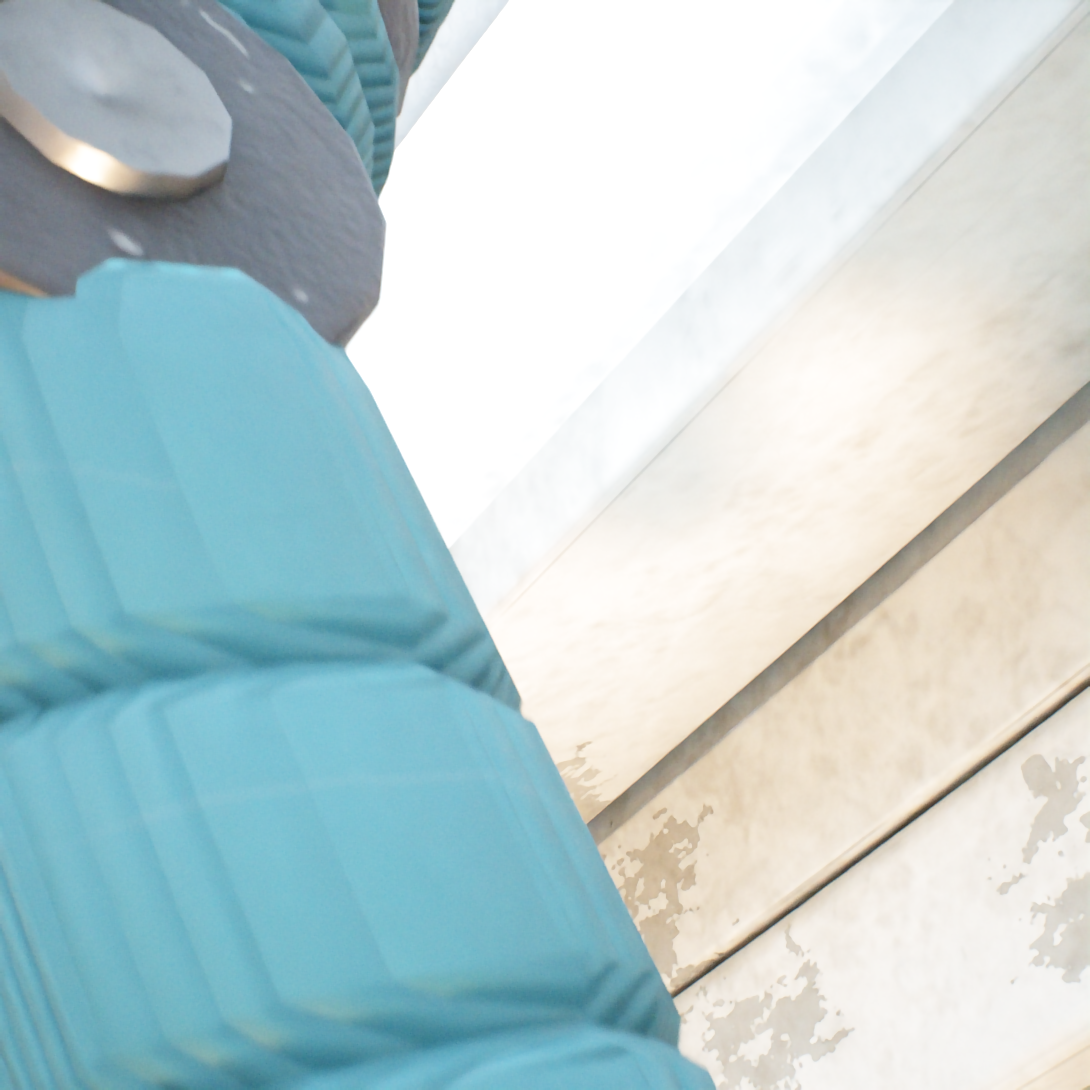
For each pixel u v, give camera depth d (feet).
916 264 0.971
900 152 0.928
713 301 1.018
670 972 1.338
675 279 1.025
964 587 1.174
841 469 1.107
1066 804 1.105
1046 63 0.874
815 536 1.159
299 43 0.168
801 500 1.122
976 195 0.938
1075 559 1.113
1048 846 1.112
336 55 0.172
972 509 1.184
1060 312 1.038
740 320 1.002
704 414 1.029
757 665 1.271
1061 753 1.110
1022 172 0.933
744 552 1.152
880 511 1.156
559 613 1.152
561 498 1.099
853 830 1.225
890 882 1.199
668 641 1.214
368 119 0.178
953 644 1.177
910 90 0.925
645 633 1.199
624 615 1.174
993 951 1.135
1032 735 1.132
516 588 1.126
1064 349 1.068
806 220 0.972
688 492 1.084
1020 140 0.913
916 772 1.191
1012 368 1.070
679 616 1.193
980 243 0.970
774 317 0.986
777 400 1.035
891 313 0.999
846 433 1.078
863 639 1.231
